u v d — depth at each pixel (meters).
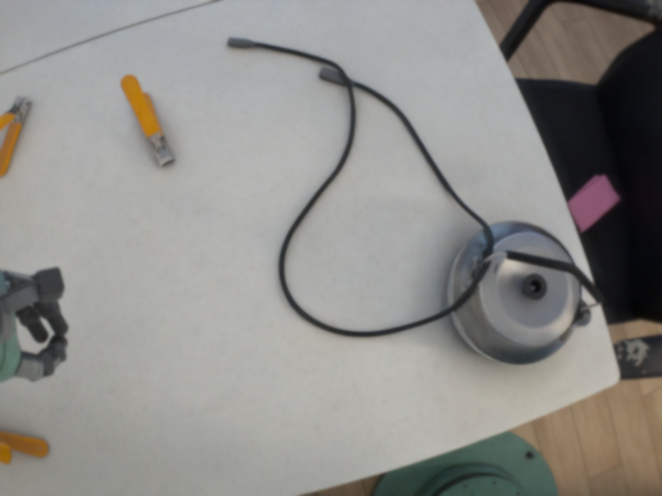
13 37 0.570
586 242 0.752
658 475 1.096
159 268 0.495
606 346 0.472
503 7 1.442
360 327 0.480
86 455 0.449
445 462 1.082
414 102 0.537
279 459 0.451
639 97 0.678
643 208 0.692
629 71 0.693
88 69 0.553
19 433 0.453
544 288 0.408
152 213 0.508
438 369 0.470
